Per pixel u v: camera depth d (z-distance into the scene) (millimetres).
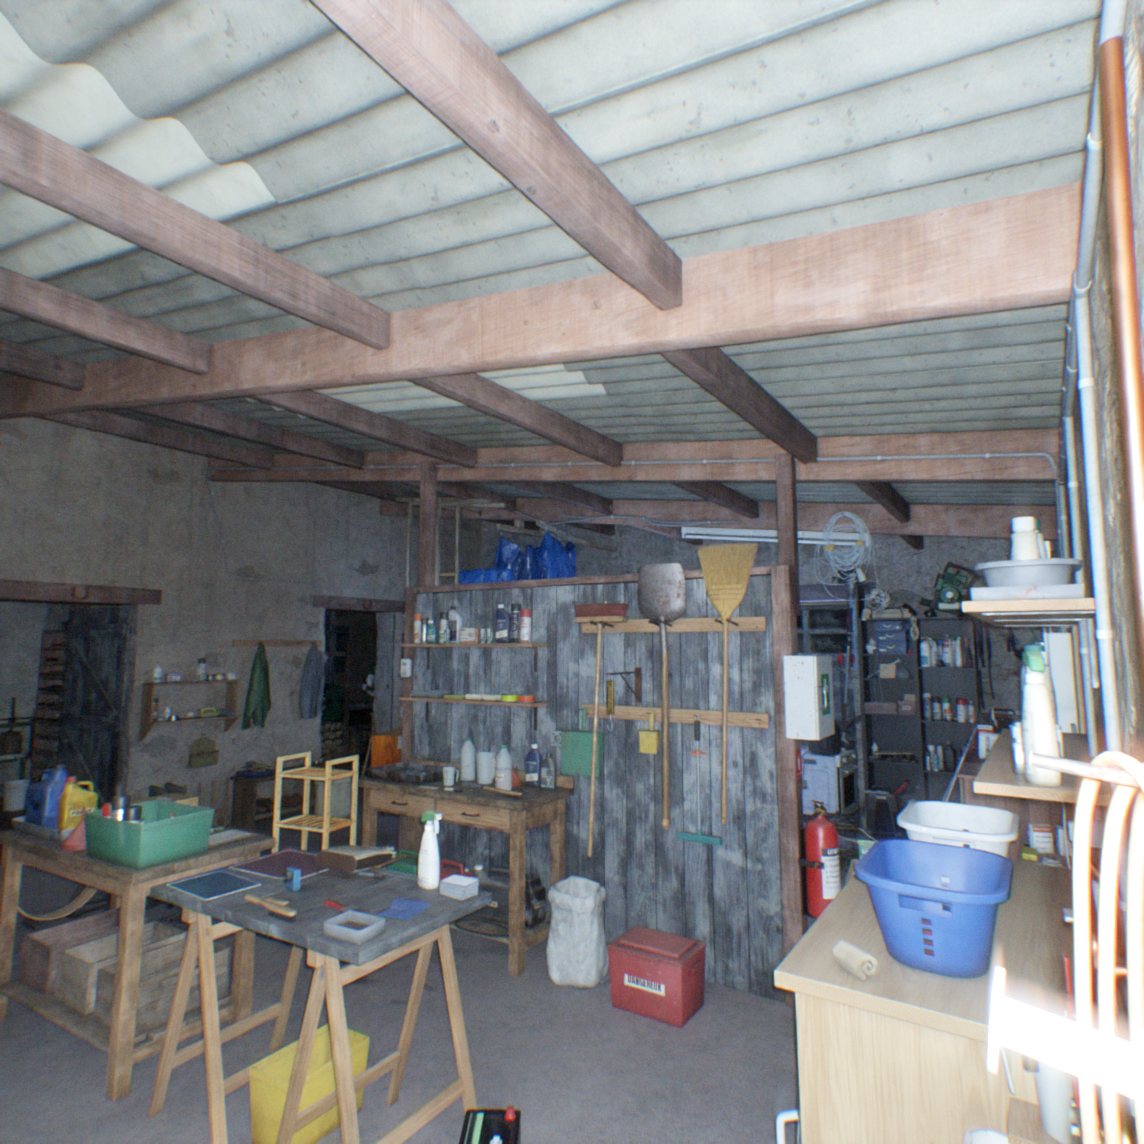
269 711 7179
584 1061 2938
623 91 1391
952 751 6532
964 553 6848
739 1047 3046
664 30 1278
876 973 1676
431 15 1178
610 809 3981
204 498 6745
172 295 2810
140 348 3000
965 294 1610
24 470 5580
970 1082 1487
